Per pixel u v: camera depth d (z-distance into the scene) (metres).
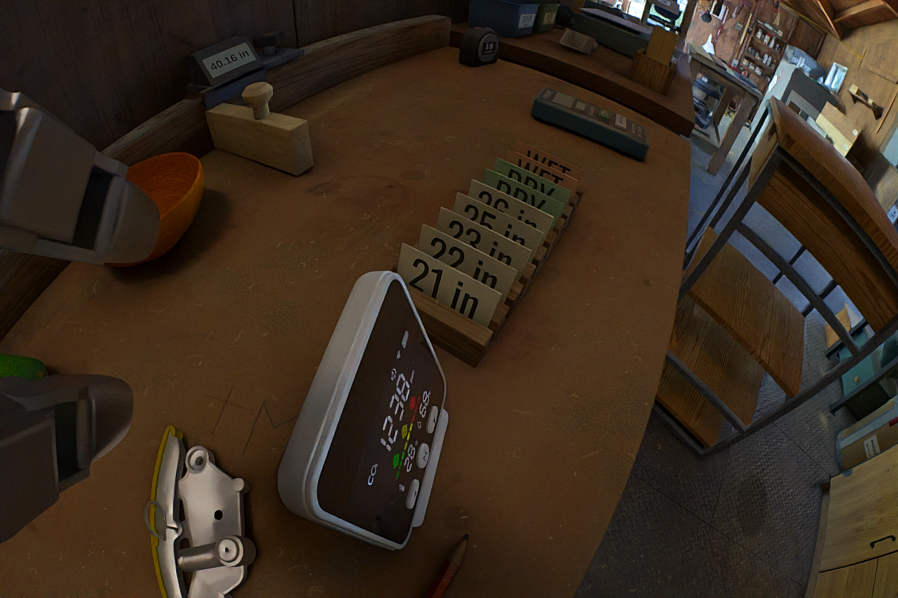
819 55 1.754
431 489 0.191
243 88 0.320
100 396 0.083
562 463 0.198
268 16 0.338
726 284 0.851
